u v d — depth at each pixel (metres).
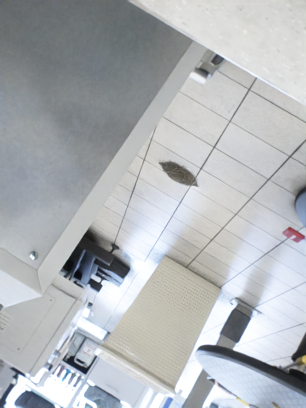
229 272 3.180
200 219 2.774
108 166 0.740
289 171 2.024
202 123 2.051
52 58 0.741
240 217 2.531
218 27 0.243
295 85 0.248
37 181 0.711
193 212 2.747
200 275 3.480
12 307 3.643
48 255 0.700
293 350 3.779
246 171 2.174
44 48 0.740
